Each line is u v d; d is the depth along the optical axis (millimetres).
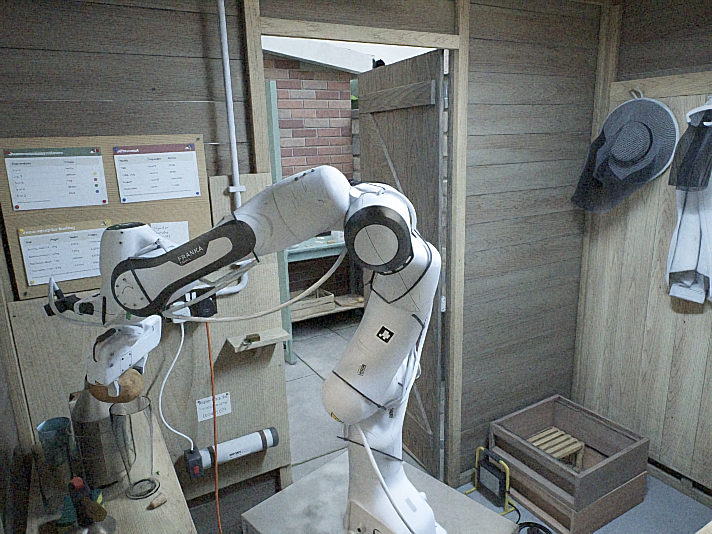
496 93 1995
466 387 2234
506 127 2058
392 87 2246
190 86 1427
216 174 1511
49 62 1254
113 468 1144
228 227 796
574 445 2332
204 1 1405
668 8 2007
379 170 2465
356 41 1635
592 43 2216
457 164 1931
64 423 1259
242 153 1538
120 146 1331
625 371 2351
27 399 1338
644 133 2039
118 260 891
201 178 1453
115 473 1149
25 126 1255
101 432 1114
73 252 1323
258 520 1089
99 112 1329
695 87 1923
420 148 2094
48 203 1275
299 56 3893
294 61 3984
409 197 2229
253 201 830
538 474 2090
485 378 2285
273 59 3904
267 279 1615
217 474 1659
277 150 3238
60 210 1293
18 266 1270
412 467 1249
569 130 2249
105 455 1114
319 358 3699
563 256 2395
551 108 2166
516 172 2134
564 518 2004
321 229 841
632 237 2227
